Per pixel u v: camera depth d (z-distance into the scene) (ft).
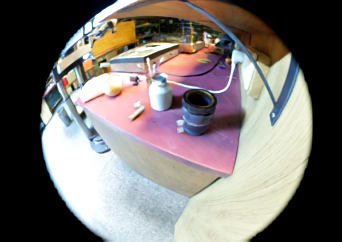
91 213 1.880
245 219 0.210
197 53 2.451
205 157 0.750
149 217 2.312
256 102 0.622
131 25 4.947
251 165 0.432
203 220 0.622
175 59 2.027
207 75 1.540
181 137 0.858
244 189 0.377
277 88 0.319
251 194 0.293
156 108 1.020
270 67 0.384
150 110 1.045
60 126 4.459
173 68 1.687
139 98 1.170
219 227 0.331
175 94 1.202
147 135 0.868
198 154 0.767
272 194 0.168
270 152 0.299
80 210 1.738
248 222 0.179
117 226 1.857
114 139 1.463
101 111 1.061
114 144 1.731
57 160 2.868
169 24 14.858
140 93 1.232
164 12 0.454
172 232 1.981
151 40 9.130
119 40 5.041
